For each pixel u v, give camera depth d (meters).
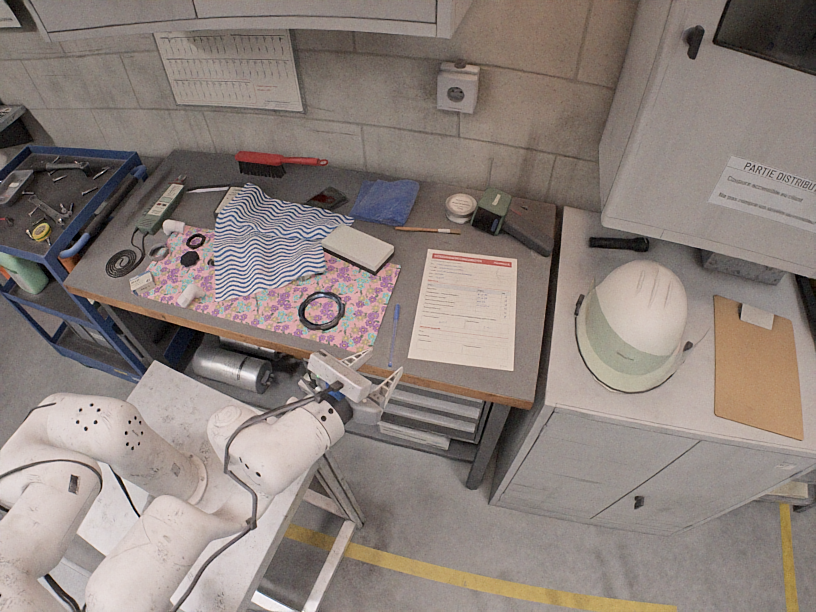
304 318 0.974
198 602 0.689
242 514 0.579
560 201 1.207
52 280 1.451
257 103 1.179
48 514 0.436
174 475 0.727
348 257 1.063
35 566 0.387
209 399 0.926
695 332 0.972
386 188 1.217
